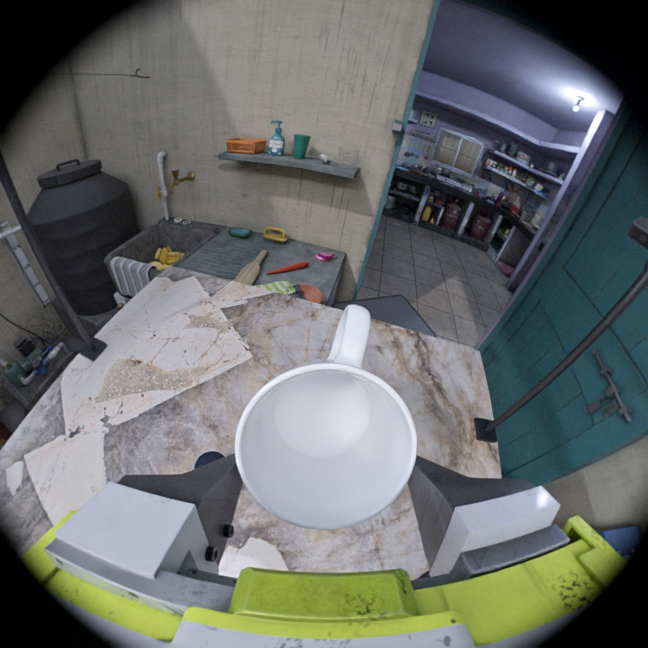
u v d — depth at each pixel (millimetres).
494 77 2015
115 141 1049
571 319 809
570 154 2053
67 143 942
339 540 350
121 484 68
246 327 653
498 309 2705
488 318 2517
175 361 540
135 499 60
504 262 3669
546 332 972
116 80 788
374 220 1178
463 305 2588
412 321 1201
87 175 871
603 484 499
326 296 1036
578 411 652
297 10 571
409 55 636
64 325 1385
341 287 1494
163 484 74
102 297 1199
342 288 1497
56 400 389
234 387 527
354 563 323
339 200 1149
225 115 929
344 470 154
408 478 104
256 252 1194
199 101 884
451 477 87
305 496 123
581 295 770
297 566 309
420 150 3731
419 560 331
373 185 1061
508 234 3624
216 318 656
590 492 533
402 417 113
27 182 809
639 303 487
